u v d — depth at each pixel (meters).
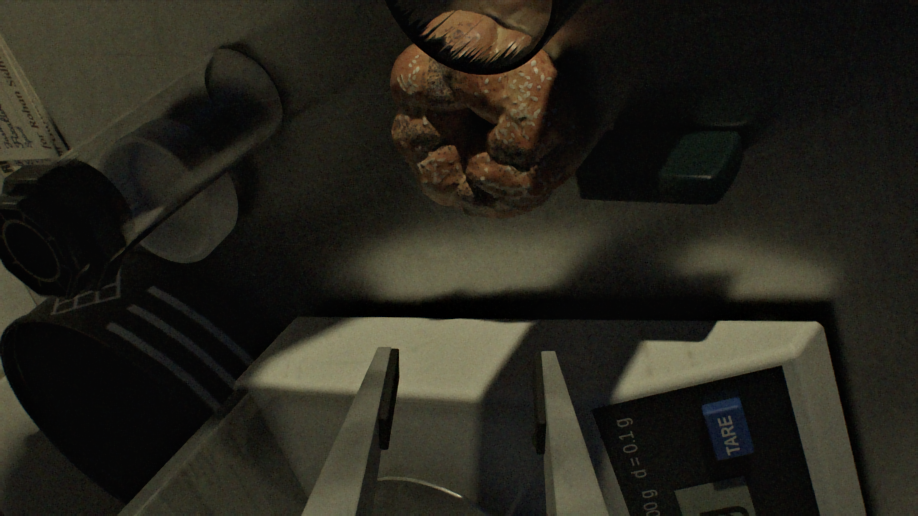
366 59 0.476
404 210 0.518
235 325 0.624
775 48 0.382
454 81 0.424
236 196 0.555
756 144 0.408
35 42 0.580
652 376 0.433
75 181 0.424
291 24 0.485
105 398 0.725
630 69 0.415
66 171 0.425
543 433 0.246
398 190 0.513
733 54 0.391
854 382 0.449
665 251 0.457
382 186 0.516
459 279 0.528
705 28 0.391
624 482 0.454
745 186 0.420
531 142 0.423
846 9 0.362
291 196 0.552
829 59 0.375
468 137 0.453
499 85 0.419
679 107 0.414
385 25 0.460
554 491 0.213
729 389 0.426
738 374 0.424
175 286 0.627
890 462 0.464
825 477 0.446
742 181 0.420
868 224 0.404
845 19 0.364
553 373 0.261
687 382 0.428
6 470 0.727
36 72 0.595
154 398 0.740
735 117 0.405
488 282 0.519
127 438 0.720
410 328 0.534
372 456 0.233
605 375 0.444
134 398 0.737
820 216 0.412
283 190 0.552
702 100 0.408
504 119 0.425
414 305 0.555
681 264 0.457
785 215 0.419
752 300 0.450
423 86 0.432
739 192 0.423
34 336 0.677
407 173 0.503
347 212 0.539
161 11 0.520
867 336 0.433
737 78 0.396
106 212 0.426
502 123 0.425
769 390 0.425
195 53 0.526
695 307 0.467
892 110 0.375
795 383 0.424
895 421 0.450
